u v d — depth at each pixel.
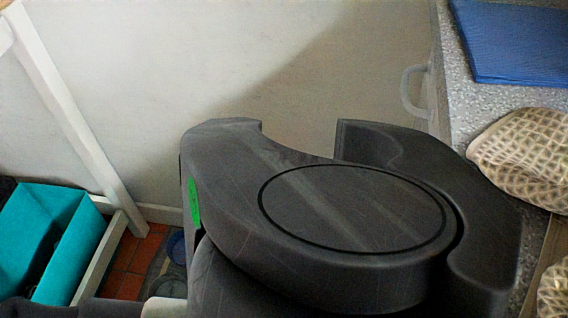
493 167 0.295
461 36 0.423
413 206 0.081
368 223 0.074
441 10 0.462
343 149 0.157
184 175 0.107
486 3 0.463
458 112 0.351
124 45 0.814
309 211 0.077
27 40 0.755
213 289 0.073
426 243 0.068
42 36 0.835
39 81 0.829
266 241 0.069
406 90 0.579
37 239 1.238
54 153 1.207
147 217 1.368
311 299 0.067
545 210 0.281
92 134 1.011
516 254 0.066
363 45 0.706
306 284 0.067
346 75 0.765
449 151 0.113
